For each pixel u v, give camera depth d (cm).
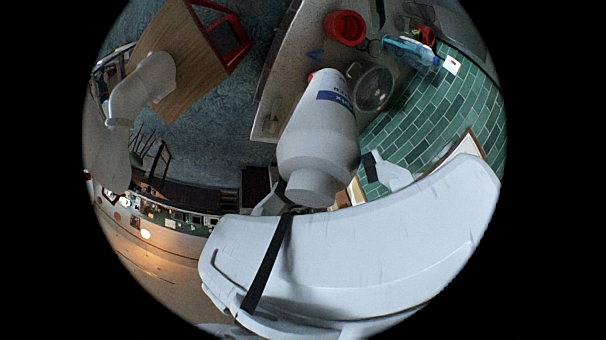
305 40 30.2
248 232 6.3
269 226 6.1
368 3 19.2
